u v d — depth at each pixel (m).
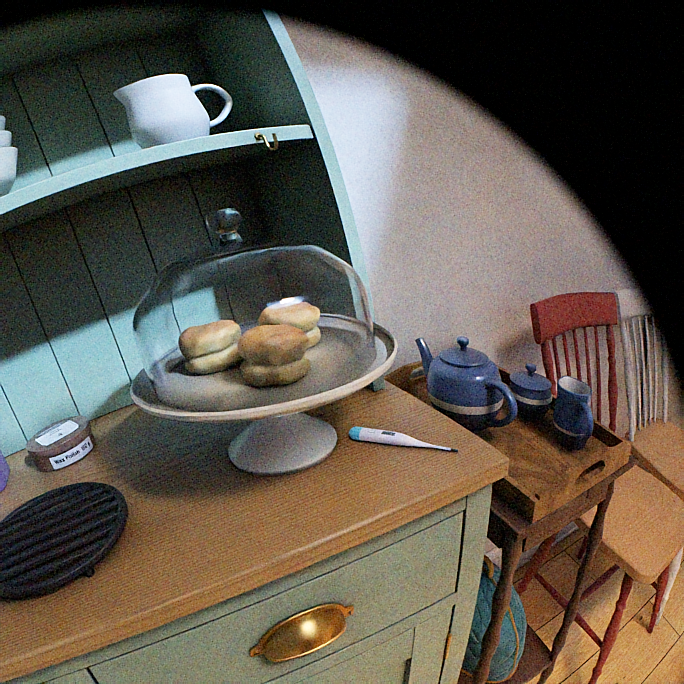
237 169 0.580
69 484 0.630
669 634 0.830
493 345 0.864
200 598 0.417
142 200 0.592
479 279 0.767
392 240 0.707
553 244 0.716
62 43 0.366
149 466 0.600
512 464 0.586
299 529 0.429
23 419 0.754
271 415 0.379
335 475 0.473
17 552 0.545
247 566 0.415
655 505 0.715
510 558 0.569
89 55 0.422
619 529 0.730
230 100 0.413
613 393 0.801
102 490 0.556
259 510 0.468
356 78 0.497
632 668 0.851
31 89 0.444
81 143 0.519
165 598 0.416
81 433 0.663
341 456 0.495
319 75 0.496
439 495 0.411
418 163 0.610
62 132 0.502
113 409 0.777
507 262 0.745
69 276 0.641
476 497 0.445
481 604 0.851
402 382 0.837
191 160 0.439
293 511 0.451
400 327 0.814
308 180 0.455
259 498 0.482
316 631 0.469
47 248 0.609
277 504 0.466
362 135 0.576
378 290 0.765
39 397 0.739
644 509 0.726
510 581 0.599
